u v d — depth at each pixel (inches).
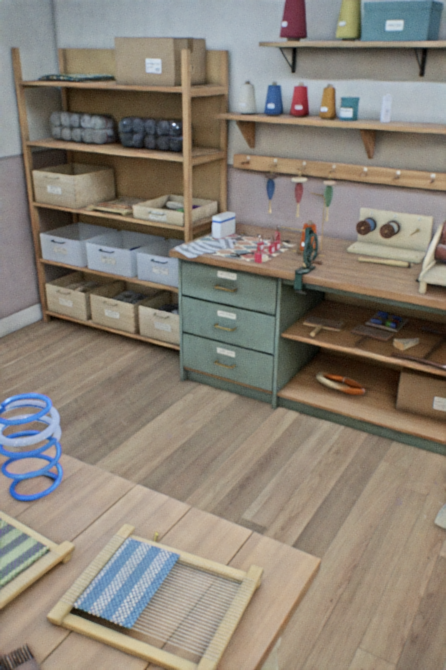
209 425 128.06
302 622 84.27
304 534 99.53
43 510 60.47
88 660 45.76
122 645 46.24
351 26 117.75
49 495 62.49
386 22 112.39
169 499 62.07
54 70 163.07
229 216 139.89
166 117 151.43
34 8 153.71
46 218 171.54
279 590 51.78
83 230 176.27
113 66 154.05
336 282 114.20
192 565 53.79
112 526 58.51
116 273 156.18
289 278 118.86
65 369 149.87
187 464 115.98
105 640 46.80
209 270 129.97
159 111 151.84
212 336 135.63
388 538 98.88
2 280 163.00
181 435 124.65
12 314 168.18
